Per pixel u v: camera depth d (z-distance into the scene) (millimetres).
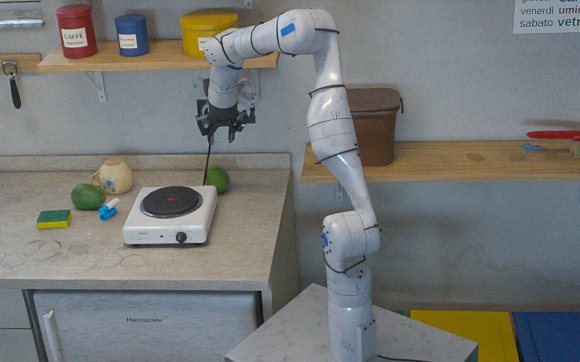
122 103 2394
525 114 2295
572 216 2427
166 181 2398
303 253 2573
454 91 2284
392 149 2217
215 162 2439
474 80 2264
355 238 1585
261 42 1728
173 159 2447
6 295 2045
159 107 2389
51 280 1966
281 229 2175
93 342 2055
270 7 2223
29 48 2342
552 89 2255
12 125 2461
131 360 2070
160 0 2242
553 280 2534
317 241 2548
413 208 2464
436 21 2198
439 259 2537
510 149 2277
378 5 2193
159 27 2278
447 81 2272
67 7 2173
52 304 2012
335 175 1640
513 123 2311
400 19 2205
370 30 2226
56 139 2469
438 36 2217
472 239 2494
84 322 2028
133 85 2365
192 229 2027
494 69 2244
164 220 2058
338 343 1706
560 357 2310
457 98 2292
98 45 2273
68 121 2437
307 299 1932
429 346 1754
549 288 2549
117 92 2380
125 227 2041
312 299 1931
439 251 2524
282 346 1781
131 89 2371
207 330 2004
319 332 1818
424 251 2529
